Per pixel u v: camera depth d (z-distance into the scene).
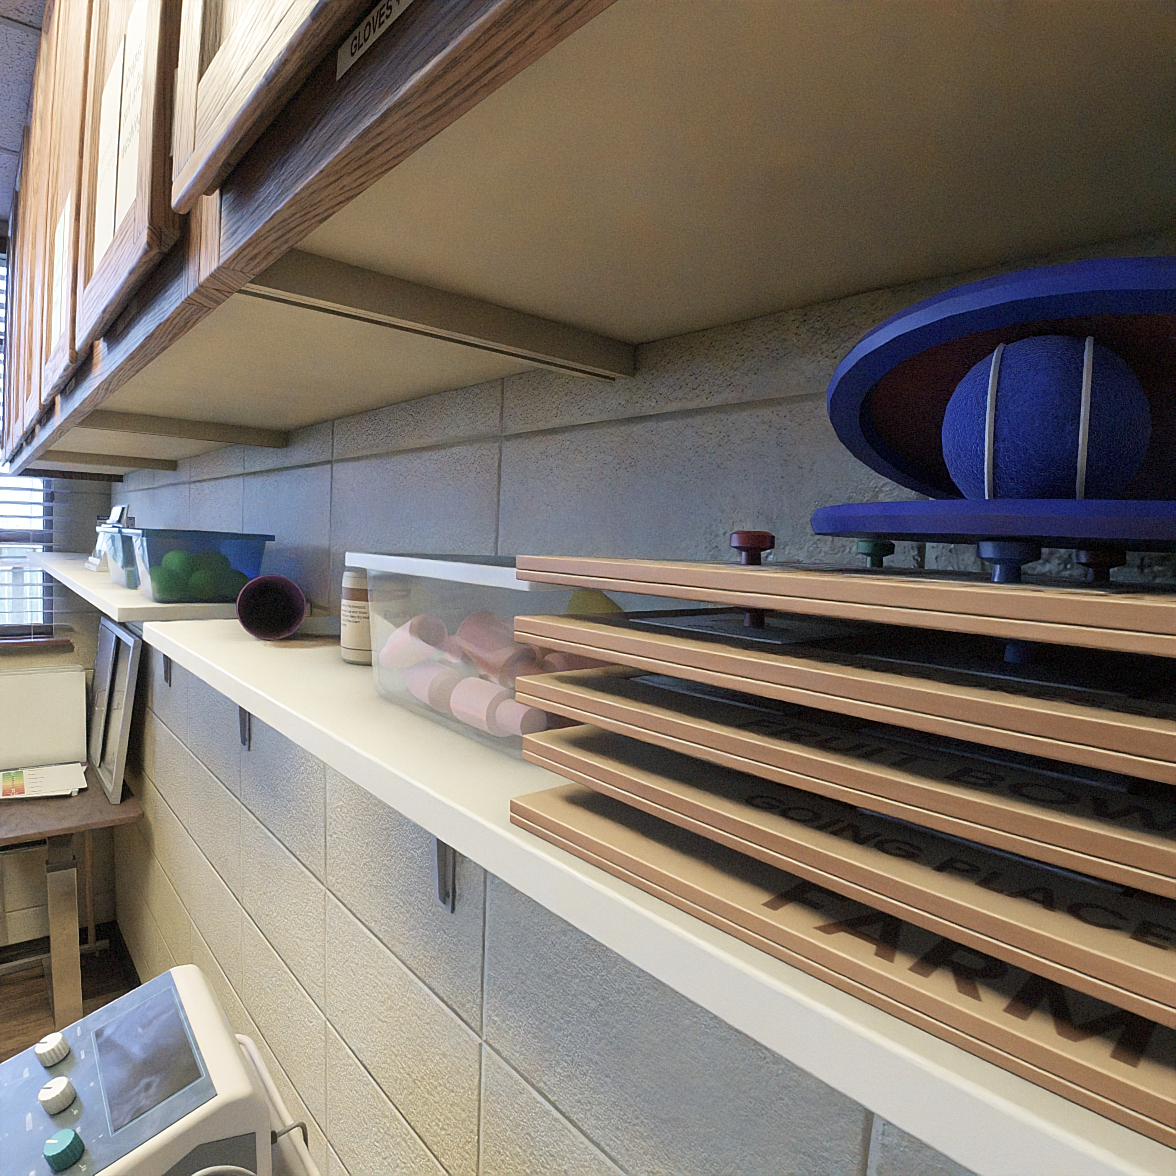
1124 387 0.181
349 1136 0.997
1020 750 0.143
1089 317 0.191
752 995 0.181
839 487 0.433
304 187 0.260
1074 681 0.173
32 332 1.153
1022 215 0.307
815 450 0.445
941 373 0.240
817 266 0.381
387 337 0.560
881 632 0.272
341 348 0.599
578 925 0.231
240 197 0.317
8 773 2.082
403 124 0.217
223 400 0.864
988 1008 0.151
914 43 0.205
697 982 0.194
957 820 0.157
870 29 0.201
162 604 0.944
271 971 1.232
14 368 1.511
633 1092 0.567
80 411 0.810
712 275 0.403
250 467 1.274
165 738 1.832
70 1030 0.756
